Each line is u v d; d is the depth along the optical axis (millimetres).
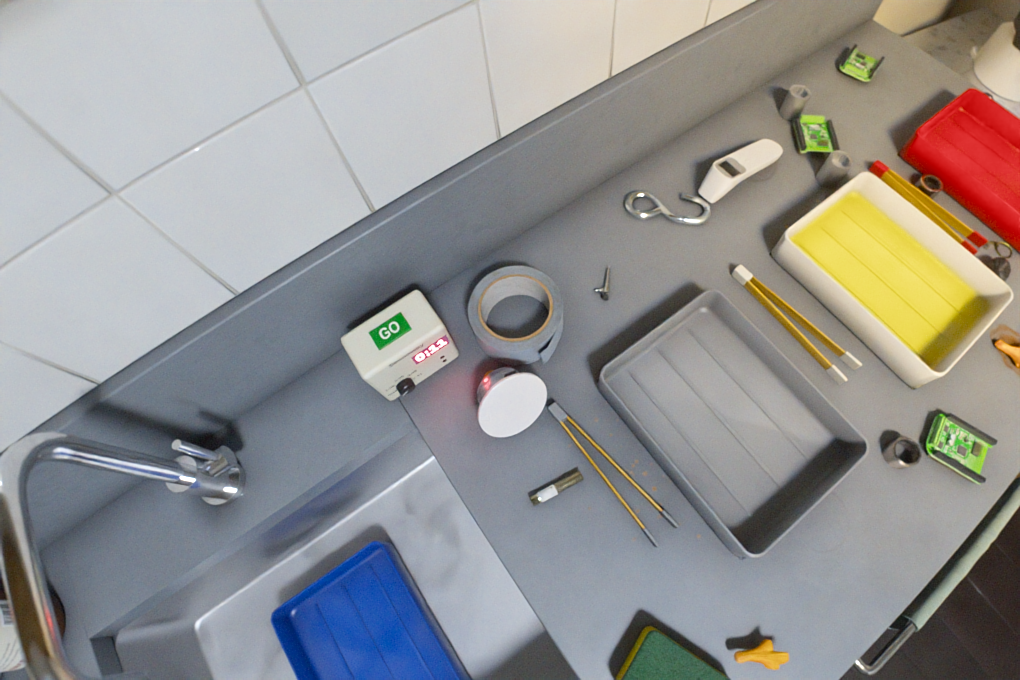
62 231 303
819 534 472
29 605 233
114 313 375
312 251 464
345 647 603
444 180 491
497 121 487
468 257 611
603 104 541
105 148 284
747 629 441
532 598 466
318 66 334
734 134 702
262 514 515
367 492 657
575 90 520
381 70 367
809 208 639
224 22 276
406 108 408
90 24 233
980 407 512
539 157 545
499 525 498
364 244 479
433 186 488
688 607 454
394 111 403
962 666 1088
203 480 473
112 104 269
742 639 438
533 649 594
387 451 584
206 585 556
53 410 401
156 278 378
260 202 389
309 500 550
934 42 921
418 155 457
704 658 434
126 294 370
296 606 626
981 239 588
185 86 289
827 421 500
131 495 530
